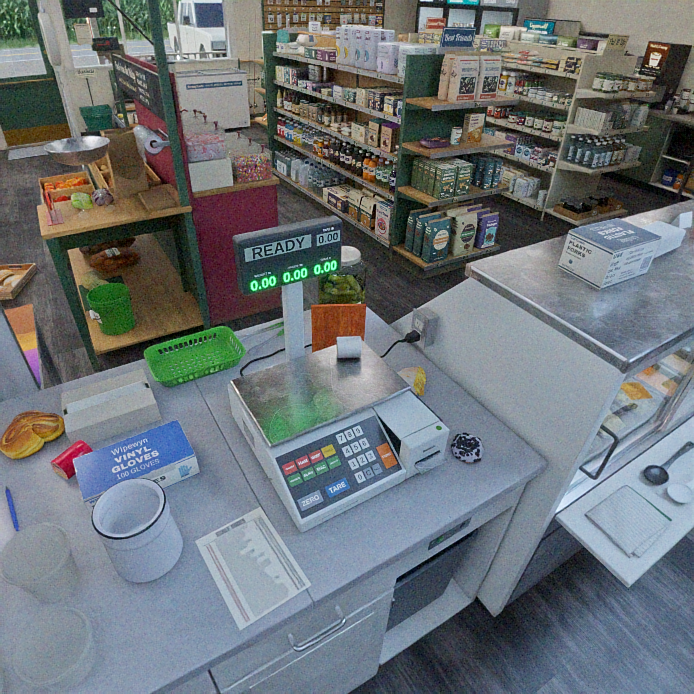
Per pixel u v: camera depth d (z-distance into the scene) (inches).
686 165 229.98
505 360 46.80
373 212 159.82
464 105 124.28
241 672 35.21
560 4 258.61
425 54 122.57
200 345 57.54
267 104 202.50
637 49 232.38
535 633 64.70
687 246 53.02
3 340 53.40
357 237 170.15
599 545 46.22
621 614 66.73
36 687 28.55
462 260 151.69
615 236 44.23
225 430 47.06
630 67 167.25
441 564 54.60
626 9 230.25
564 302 41.89
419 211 144.34
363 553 37.01
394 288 141.39
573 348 39.33
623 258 43.05
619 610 67.21
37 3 236.29
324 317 51.91
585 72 156.64
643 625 65.41
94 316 108.55
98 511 32.37
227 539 37.58
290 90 200.11
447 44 124.26
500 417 49.96
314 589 34.60
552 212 182.98
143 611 32.83
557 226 183.41
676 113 211.51
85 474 38.86
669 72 209.98
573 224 177.08
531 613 66.95
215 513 39.50
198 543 37.20
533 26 251.23
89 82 266.27
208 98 281.93
